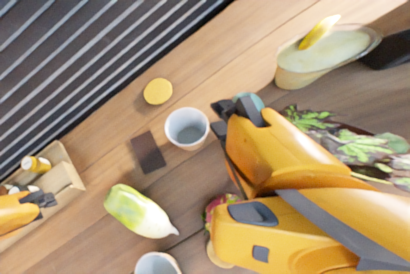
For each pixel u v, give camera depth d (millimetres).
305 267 209
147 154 745
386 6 644
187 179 680
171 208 676
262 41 707
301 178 242
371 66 605
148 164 735
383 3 648
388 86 594
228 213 227
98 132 852
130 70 991
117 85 1006
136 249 683
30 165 785
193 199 659
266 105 652
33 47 699
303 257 209
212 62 750
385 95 591
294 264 217
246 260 239
